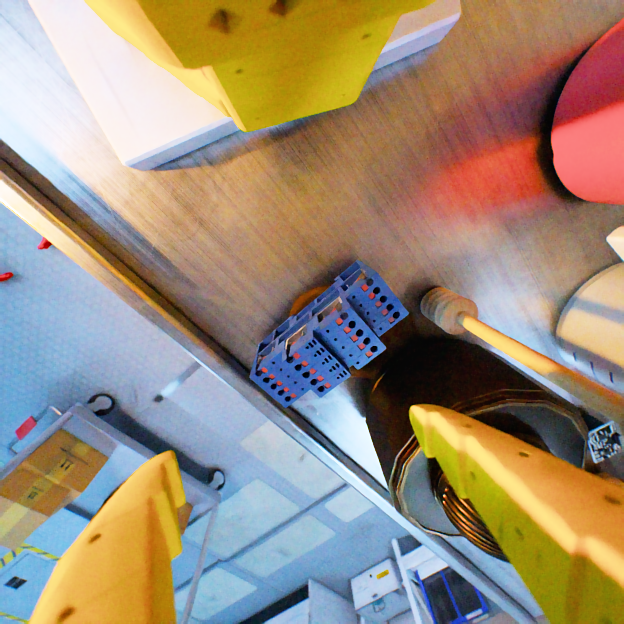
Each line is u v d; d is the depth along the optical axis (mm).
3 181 113
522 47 117
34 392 1122
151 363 1108
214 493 1209
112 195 127
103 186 126
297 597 1775
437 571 1524
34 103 113
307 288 151
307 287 151
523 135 130
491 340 109
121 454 1084
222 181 128
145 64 98
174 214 132
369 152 128
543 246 151
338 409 184
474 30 114
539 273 157
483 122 127
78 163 122
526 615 298
